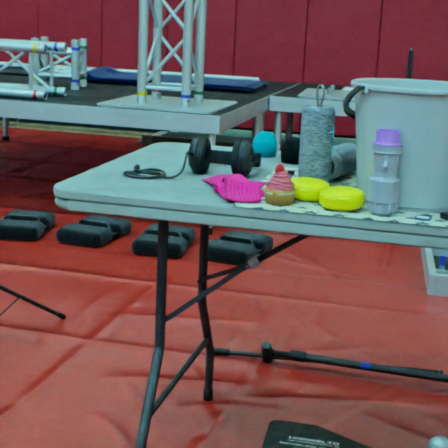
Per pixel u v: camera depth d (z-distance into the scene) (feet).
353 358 9.795
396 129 5.695
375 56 24.454
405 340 10.418
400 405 8.662
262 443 7.768
